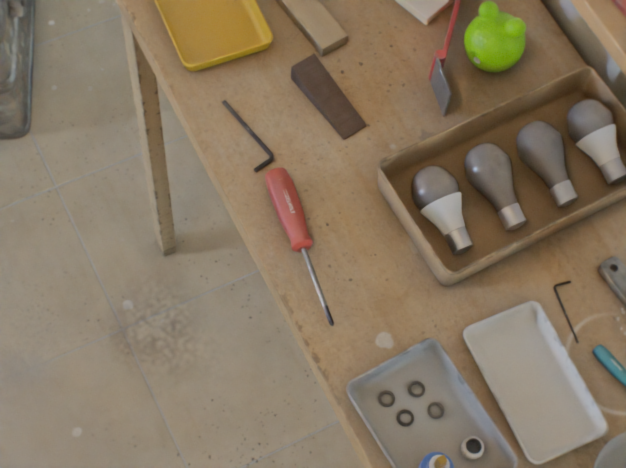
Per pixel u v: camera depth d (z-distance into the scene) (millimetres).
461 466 1178
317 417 2003
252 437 1979
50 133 2223
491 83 1399
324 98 1356
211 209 2172
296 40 1408
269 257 1273
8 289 2071
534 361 1236
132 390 2002
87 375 2009
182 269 2113
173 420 1983
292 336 2068
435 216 1270
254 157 1329
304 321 1242
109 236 2132
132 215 2155
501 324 1252
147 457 1951
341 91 1363
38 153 2201
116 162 2205
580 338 1255
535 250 1300
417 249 1290
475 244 1295
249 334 2064
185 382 2015
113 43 2327
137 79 1591
